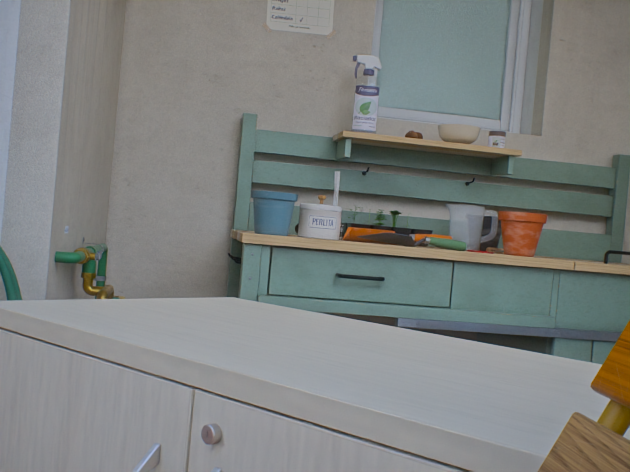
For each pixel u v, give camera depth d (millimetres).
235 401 735
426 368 843
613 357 446
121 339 857
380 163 2457
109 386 862
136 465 824
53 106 1387
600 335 2017
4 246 1381
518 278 2017
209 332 967
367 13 2488
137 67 2379
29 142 1382
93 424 878
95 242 2111
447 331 2563
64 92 1409
